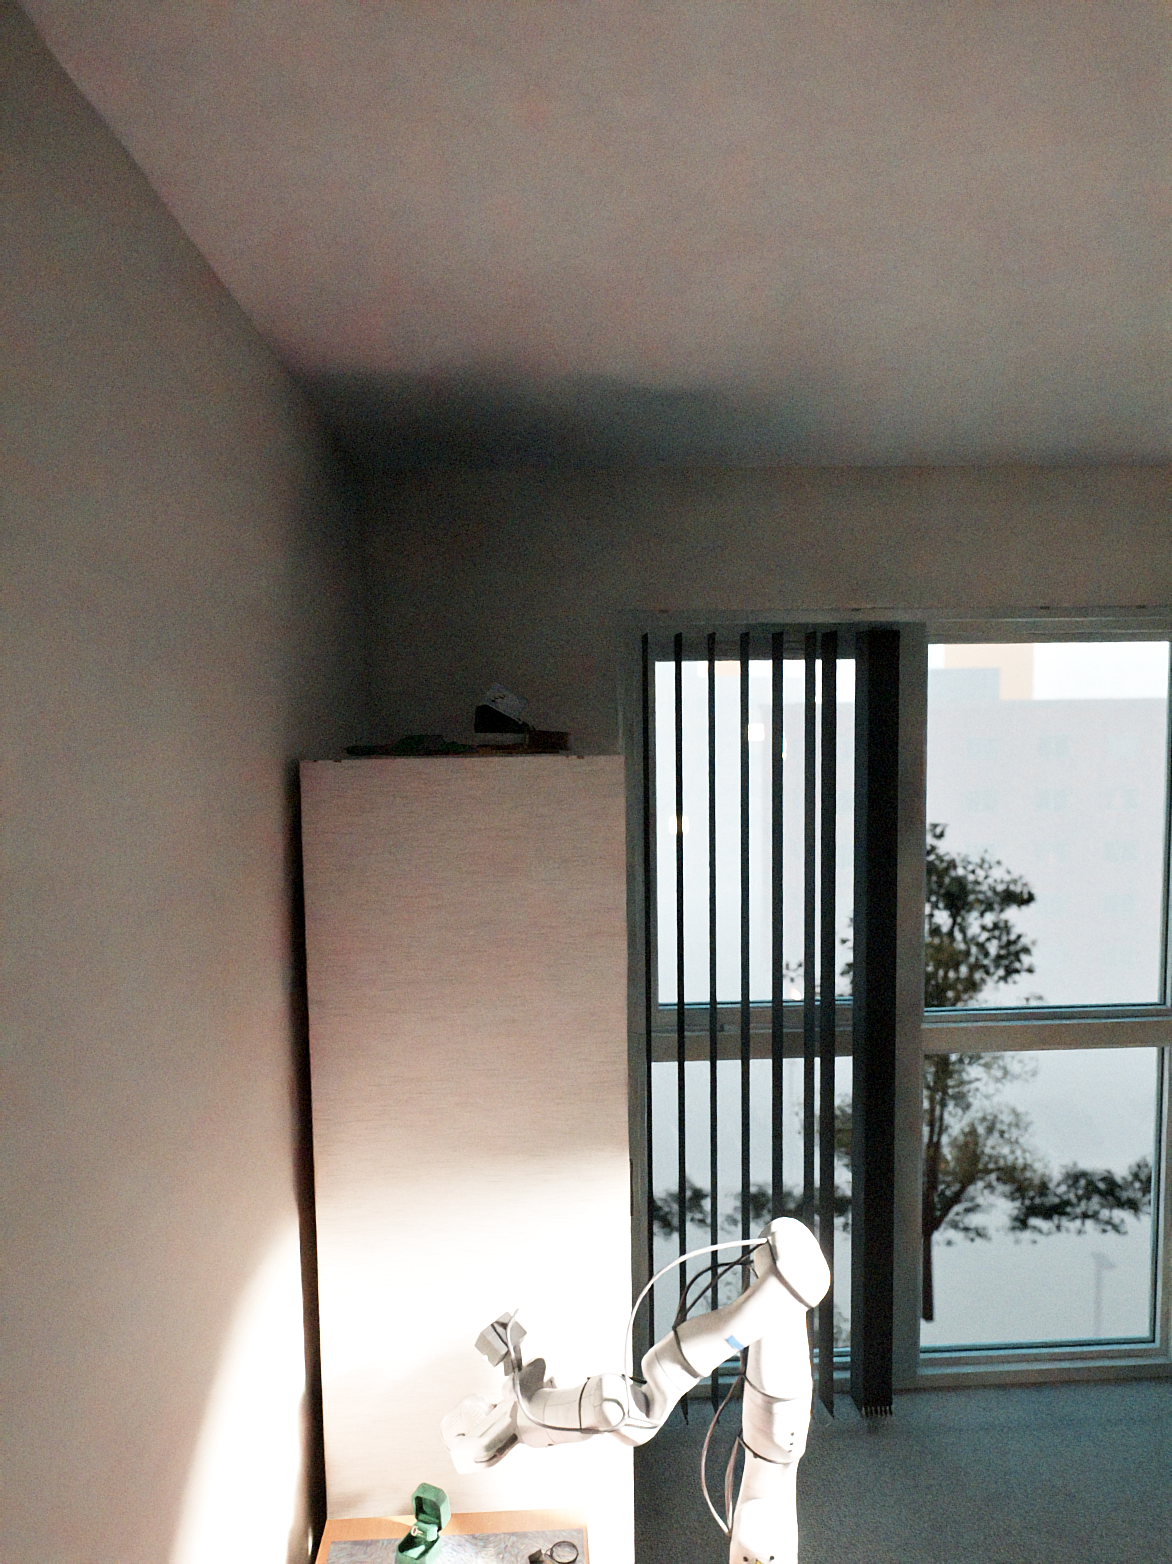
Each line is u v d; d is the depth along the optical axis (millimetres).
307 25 851
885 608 2493
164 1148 1087
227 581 1347
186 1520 1132
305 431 1828
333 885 1615
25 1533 786
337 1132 1647
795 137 1028
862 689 2521
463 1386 1691
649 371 1731
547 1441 1481
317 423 1931
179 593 1165
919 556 2458
